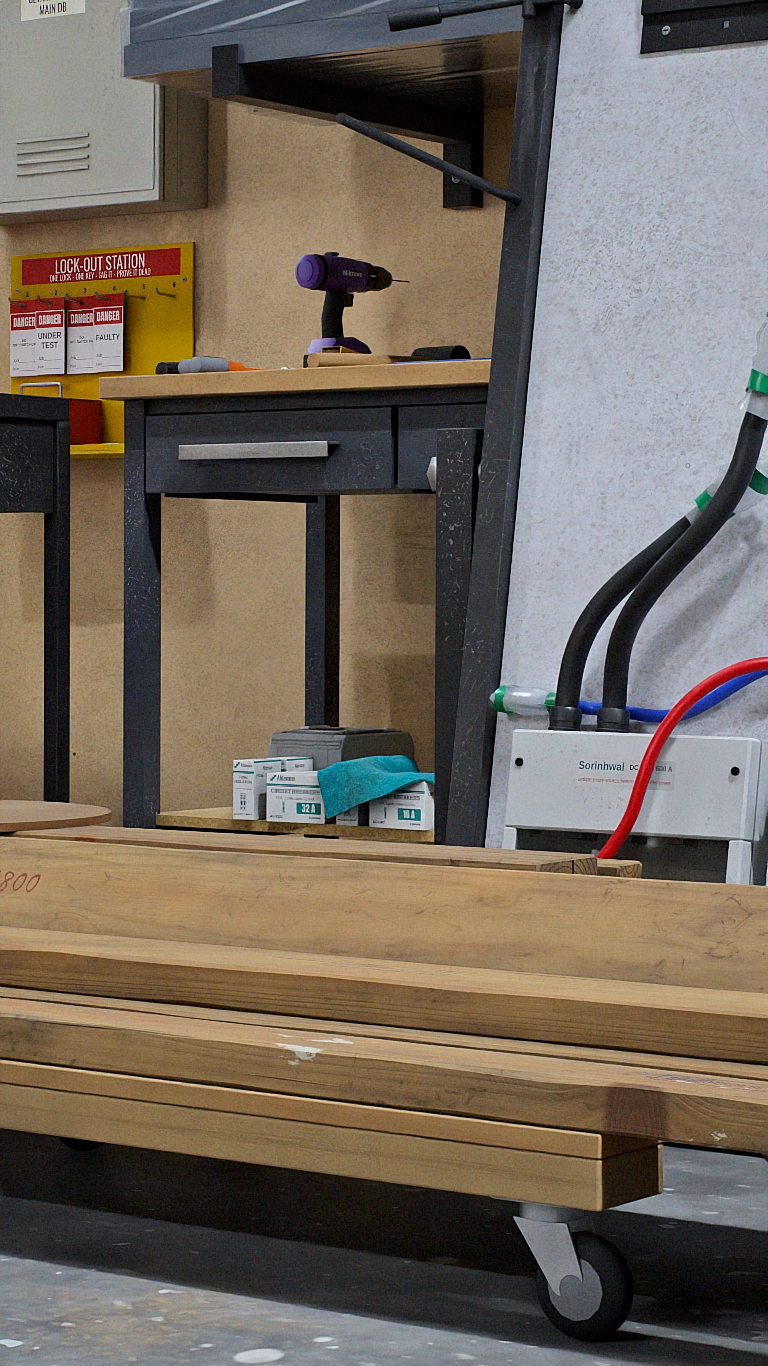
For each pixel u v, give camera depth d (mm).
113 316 6049
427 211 5650
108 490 6100
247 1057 2487
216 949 2785
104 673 6115
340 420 5011
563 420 3526
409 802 4986
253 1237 2723
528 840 3419
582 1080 2307
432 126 5458
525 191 3575
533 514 3532
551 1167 2318
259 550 5887
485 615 3528
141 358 6035
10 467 4086
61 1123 2597
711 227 3448
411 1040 2520
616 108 3542
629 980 2591
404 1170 2396
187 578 5989
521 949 2662
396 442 4977
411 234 5672
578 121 3569
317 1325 2398
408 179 5673
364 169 5730
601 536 3475
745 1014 2385
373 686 5740
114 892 2932
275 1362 2283
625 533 3458
